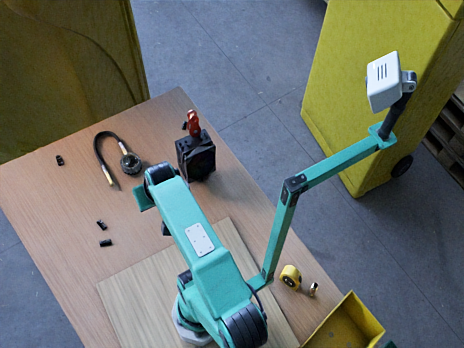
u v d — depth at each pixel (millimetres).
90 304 1008
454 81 1977
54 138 1545
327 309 1177
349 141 2277
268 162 2431
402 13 1621
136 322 1007
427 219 2579
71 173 1145
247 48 2816
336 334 1147
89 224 1095
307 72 2875
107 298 1013
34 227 1053
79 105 1346
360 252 2330
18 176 1100
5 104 1404
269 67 2792
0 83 1319
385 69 670
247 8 3003
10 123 1492
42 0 962
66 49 1152
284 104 2676
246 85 2659
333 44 2078
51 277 1011
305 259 1228
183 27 2735
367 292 2229
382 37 1762
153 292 1050
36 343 1694
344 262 2272
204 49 2699
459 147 2640
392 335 2157
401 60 1716
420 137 2364
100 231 1095
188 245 580
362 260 2310
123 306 1015
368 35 1833
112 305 1009
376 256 2348
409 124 2034
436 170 2798
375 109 693
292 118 2641
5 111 1436
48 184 1113
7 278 1772
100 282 1025
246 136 2473
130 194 1166
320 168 718
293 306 1153
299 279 1122
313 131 2586
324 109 2379
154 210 1164
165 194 630
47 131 1512
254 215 1247
